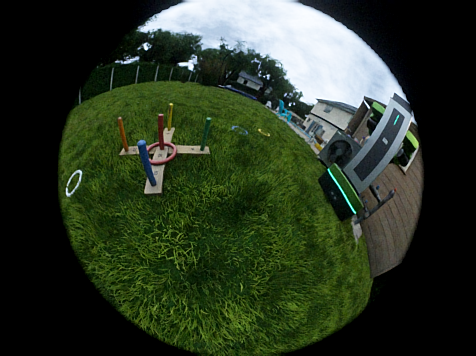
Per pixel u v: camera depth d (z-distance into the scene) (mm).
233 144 580
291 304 120
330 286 160
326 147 1345
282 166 636
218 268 190
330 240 342
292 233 344
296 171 686
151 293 63
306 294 153
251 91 15121
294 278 198
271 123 1685
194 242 198
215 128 632
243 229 295
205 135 381
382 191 499
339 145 1111
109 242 75
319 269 224
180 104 821
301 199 521
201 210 277
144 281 77
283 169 619
